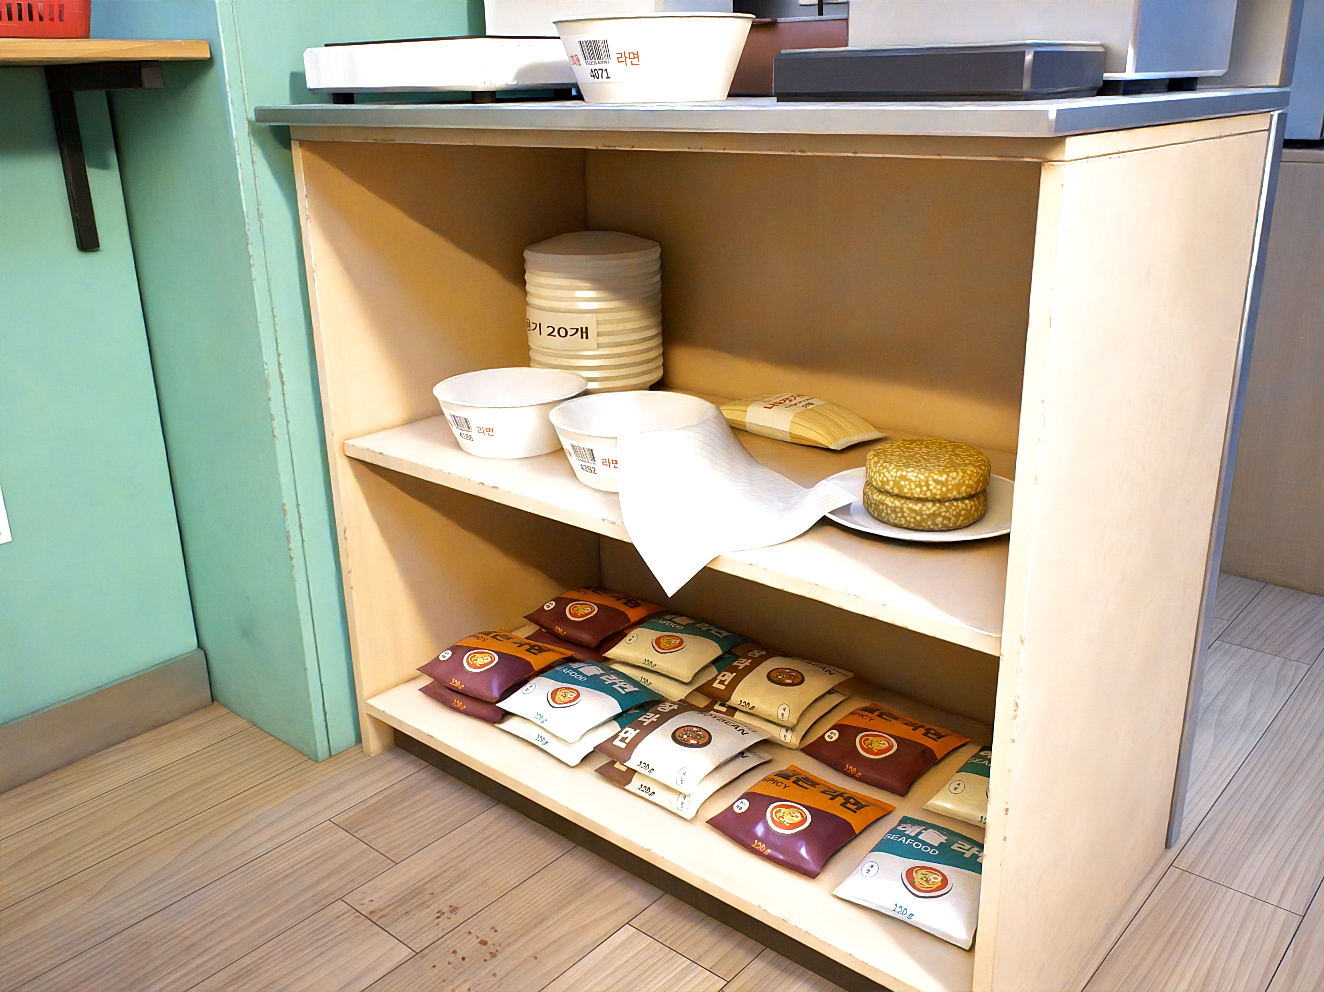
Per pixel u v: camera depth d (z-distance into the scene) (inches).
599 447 48.70
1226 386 46.72
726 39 40.93
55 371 59.31
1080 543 37.59
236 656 66.15
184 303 59.36
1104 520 38.89
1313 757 61.74
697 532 45.36
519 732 58.58
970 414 54.96
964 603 38.88
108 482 62.53
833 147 35.30
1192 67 39.34
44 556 60.76
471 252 61.76
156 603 66.02
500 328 64.36
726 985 47.11
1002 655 36.12
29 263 57.34
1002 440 54.25
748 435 57.55
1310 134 74.64
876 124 32.45
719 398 64.28
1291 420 78.72
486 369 64.20
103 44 48.00
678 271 64.23
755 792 51.64
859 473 49.39
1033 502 34.09
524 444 54.46
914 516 43.95
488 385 59.35
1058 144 30.91
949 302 54.16
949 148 32.91
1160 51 36.89
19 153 56.01
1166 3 36.47
